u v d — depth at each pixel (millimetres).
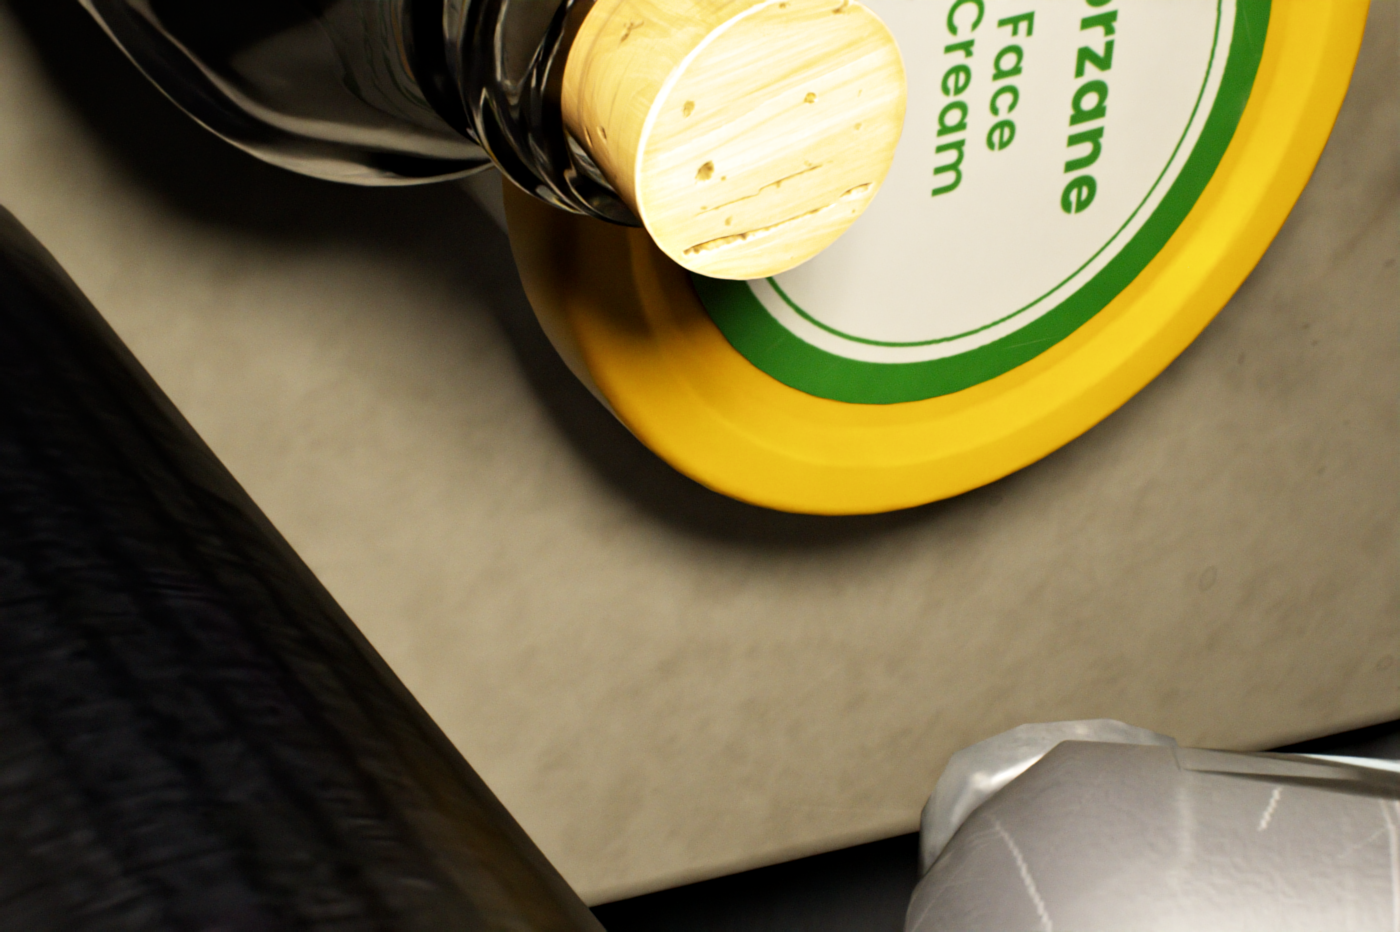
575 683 315
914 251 237
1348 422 357
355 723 193
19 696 184
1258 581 363
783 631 327
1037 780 92
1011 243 242
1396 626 382
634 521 308
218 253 268
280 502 285
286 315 275
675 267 226
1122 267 249
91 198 259
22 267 238
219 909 171
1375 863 88
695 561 315
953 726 348
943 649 341
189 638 193
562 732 318
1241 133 249
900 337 241
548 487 300
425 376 286
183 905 170
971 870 91
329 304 276
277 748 185
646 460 305
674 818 333
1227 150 250
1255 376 345
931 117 231
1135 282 252
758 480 238
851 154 159
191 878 172
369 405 284
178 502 210
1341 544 368
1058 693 355
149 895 171
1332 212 338
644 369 227
